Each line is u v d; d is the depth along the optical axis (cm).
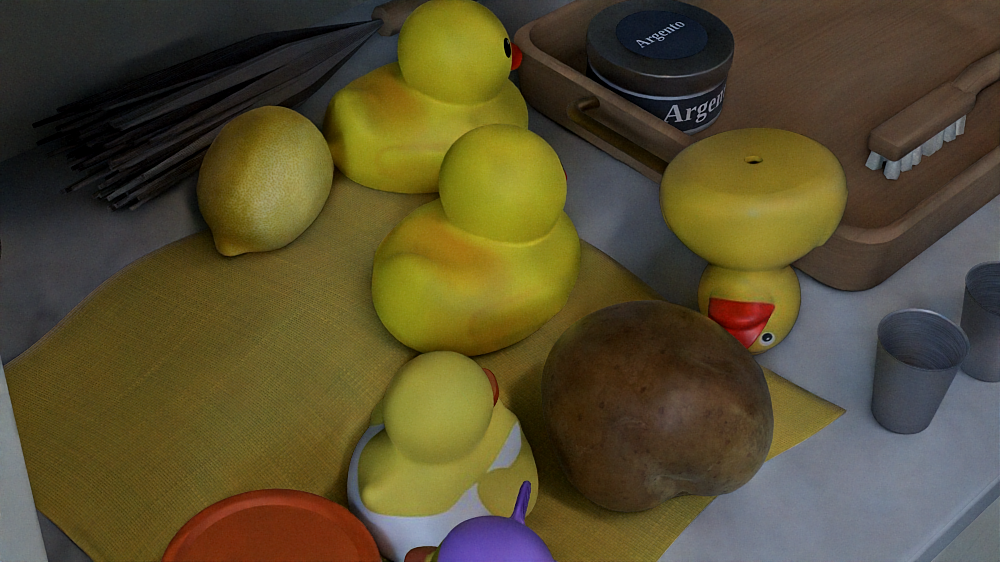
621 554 60.3
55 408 65.0
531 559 49.8
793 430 65.9
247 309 70.3
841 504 63.0
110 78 80.4
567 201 77.5
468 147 66.4
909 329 66.1
